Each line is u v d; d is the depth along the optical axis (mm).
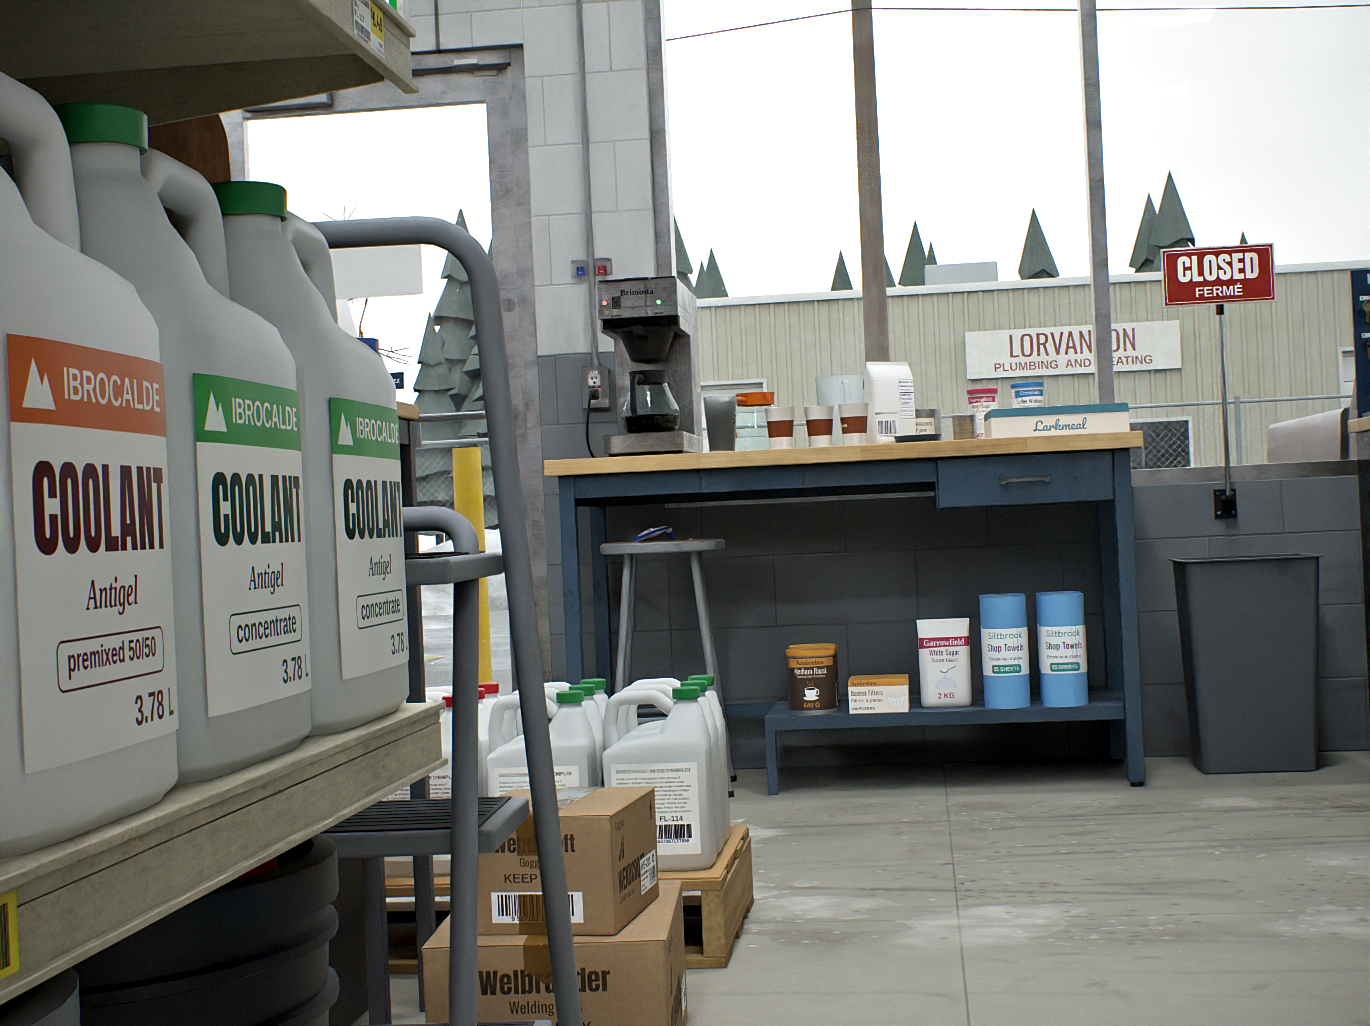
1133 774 4846
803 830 4411
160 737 768
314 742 984
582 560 5592
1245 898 3445
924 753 5473
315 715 1011
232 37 1139
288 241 1045
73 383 699
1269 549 5362
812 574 5512
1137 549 5404
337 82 1191
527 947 2395
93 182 841
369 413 1086
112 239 834
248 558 886
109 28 1107
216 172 2475
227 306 886
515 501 1695
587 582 5590
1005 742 5446
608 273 5581
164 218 866
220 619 852
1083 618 4940
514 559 1711
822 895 3646
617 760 3173
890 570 5486
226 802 821
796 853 4114
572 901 2431
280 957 970
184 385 838
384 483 1111
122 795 728
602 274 5571
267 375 925
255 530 897
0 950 616
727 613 5541
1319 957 2983
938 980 2946
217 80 1200
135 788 740
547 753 1777
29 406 667
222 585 855
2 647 653
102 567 717
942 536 5469
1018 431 4893
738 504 5539
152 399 775
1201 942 3119
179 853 767
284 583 933
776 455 4925
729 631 5540
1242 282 5300
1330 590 5342
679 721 3177
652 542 5005
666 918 2513
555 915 1828
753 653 5532
